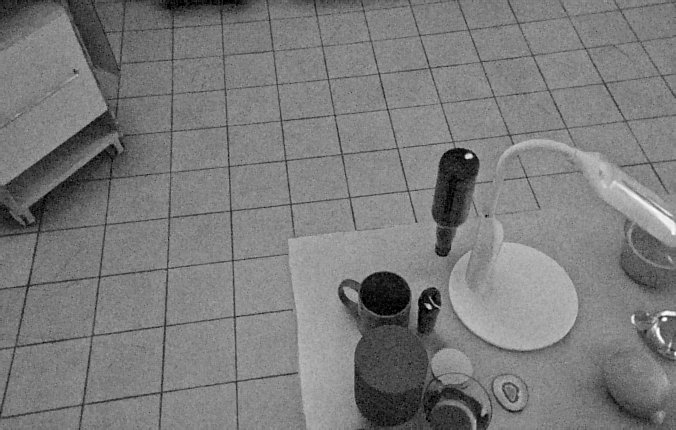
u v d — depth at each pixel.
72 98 2.077
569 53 2.659
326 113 2.499
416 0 2.904
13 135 1.967
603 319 1.056
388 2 2.903
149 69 2.670
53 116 2.050
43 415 1.818
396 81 2.597
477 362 1.015
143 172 2.337
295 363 1.880
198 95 2.574
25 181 2.169
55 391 1.857
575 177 2.273
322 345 1.037
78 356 1.916
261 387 1.840
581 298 1.079
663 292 1.084
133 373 1.879
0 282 2.076
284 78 2.625
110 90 2.598
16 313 2.008
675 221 0.864
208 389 1.842
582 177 2.272
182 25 2.837
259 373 1.865
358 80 2.607
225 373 1.869
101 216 2.222
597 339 1.035
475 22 2.800
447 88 2.564
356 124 2.459
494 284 1.083
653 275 1.050
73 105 2.092
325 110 2.509
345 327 1.055
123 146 2.364
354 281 1.008
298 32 2.796
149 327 1.964
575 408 0.971
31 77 1.928
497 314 1.050
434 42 2.732
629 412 0.968
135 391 1.847
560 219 1.176
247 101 2.549
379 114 2.488
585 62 2.623
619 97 2.499
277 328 1.949
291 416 1.789
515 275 1.093
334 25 2.818
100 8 2.910
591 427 0.955
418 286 1.098
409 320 1.060
